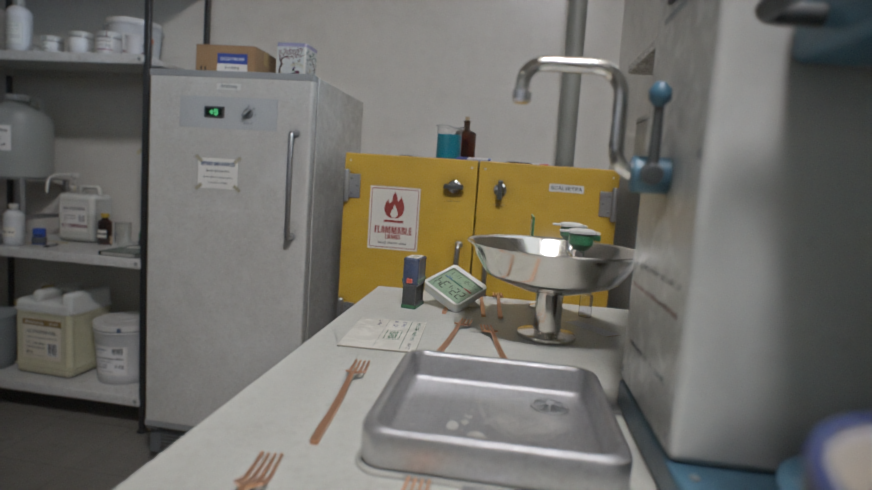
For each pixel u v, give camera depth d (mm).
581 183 1716
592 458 392
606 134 2290
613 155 463
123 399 2223
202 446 434
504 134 2348
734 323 382
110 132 2600
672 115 460
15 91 2649
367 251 1834
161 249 1918
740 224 375
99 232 2447
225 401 1942
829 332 373
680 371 393
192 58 2507
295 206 1834
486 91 2340
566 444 473
